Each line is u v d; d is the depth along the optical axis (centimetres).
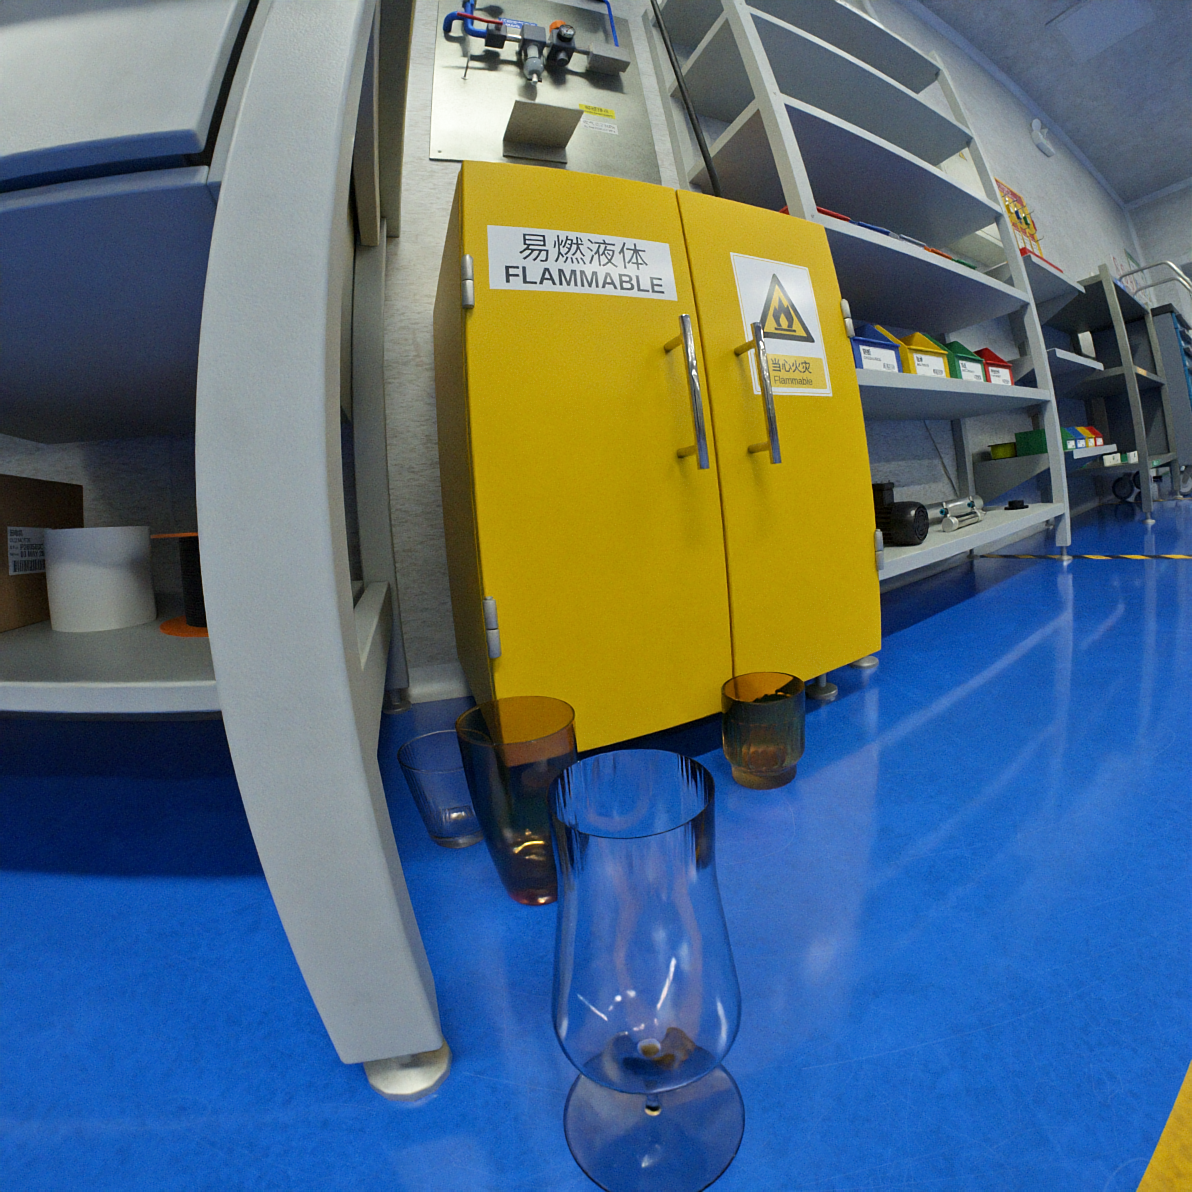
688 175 102.2
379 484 71.4
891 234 88.1
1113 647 47.6
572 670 43.3
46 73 12.2
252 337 15.7
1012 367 120.5
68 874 23.2
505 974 22.3
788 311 56.7
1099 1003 10.6
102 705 20.8
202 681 23.5
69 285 20.1
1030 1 161.2
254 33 17.5
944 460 130.3
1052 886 19.0
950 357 88.9
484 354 43.6
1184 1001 8.4
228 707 14.1
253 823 13.7
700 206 54.1
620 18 107.4
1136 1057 7.6
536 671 42.2
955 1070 10.9
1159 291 325.6
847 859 28.9
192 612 37.1
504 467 43.2
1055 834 23.2
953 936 18.7
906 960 18.3
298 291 16.4
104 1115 8.2
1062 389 142.5
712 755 50.0
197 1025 14.7
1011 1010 12.6
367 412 71.8
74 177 15.1
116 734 51.1
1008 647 59.9
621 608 45.5
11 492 33.2
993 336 152.8
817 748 47.1
